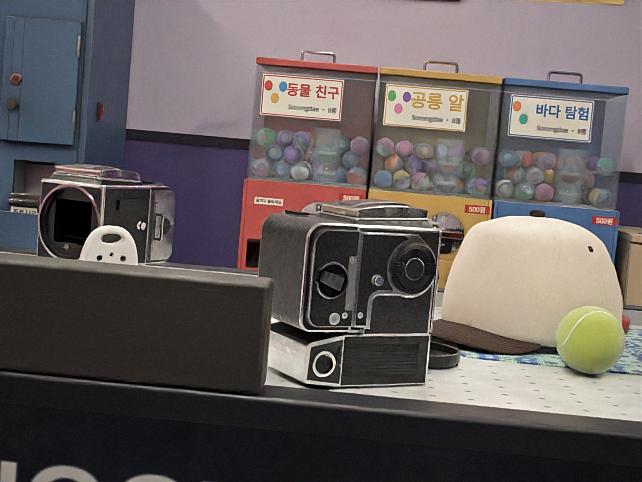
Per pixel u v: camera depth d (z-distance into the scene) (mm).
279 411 749
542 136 2664
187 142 3055
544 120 2661
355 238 878
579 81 2688
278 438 750
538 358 1114
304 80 2687
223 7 3025
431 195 2641
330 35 3014
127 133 3063
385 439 746
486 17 2986
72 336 756
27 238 2610
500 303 1157
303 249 871
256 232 2673
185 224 3076
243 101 3041
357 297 886
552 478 741
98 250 986
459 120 2673
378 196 2649
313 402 750
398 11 2998
